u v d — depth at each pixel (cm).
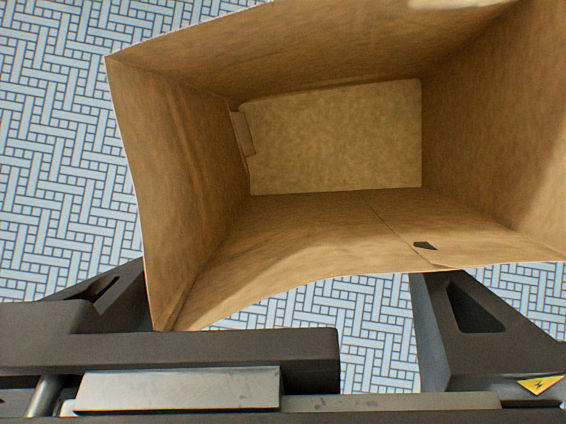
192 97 20.7
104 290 12.5
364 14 14.9
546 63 13.8
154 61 14.5
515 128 16.3
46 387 8.9
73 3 47.3
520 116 15.9
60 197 46.0
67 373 9.0
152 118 15.1
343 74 26.4
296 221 21.1
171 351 8.7
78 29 47.2
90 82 47.0
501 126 17.5
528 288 50.6
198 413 8.3
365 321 48.5
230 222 25.0
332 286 48.3
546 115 14.1
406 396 8.5
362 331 48.4
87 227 46.0
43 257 45.4
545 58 13.9
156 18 48.2
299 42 16.9
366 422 7.4
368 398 8.5
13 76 46.2
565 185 12.9
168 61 15.0
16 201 45.5
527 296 50.6
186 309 14.4
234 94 27.2
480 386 10.8
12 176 45.6
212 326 46.7
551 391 11.0
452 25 17.0
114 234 46.3
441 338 11.1
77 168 46.3
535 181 14.8
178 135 17.8
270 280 13.3
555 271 51.1
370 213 21.1
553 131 13.7
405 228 16.6
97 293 12.3
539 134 14.6
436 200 24.3
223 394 8.3
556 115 13.4
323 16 14.3
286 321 47.6
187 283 15.8
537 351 10.6
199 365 8.6
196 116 20.8
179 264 15.6
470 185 21.1
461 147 22.4
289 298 47.8
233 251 19.5
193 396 8.3
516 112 16.2
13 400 10.0
